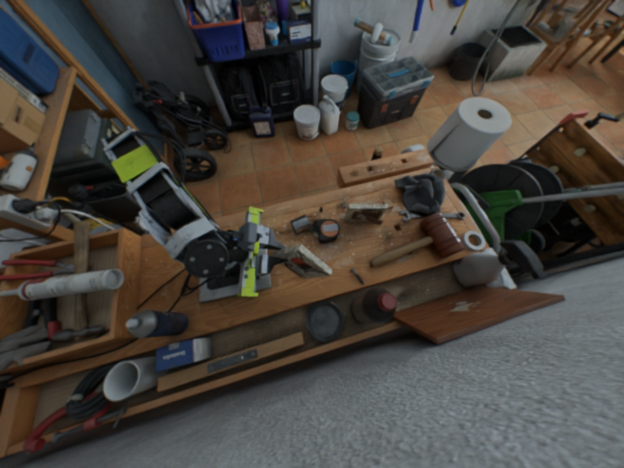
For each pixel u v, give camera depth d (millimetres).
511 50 2105
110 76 1428
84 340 564
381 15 1908
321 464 175
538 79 2405
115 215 1330
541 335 294
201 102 1865
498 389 201
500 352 286
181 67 1841
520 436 136
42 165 754
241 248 414
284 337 565
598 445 115
